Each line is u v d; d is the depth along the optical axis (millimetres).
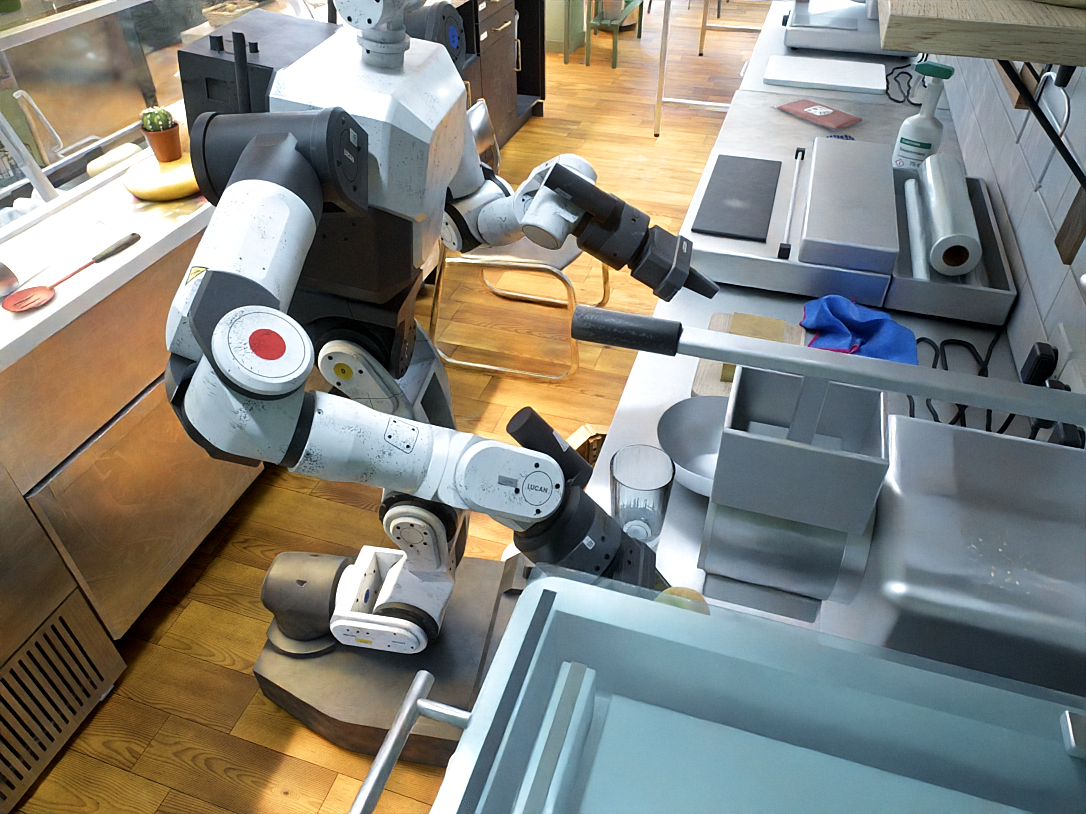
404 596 1548
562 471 764
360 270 1004
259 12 1005
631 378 1237
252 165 716
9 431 1392
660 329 638
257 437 608
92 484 1589
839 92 2309
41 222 1689
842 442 713
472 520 2198
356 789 1619
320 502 2257
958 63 2191
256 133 751
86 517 1590
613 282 3201
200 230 1767
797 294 1428
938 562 610
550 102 4925
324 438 627
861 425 696
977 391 580
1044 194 1270
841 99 2267
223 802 1599
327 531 2171
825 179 1523
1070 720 441
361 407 661
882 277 1336
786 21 2754
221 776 1641
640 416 1164
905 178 1690
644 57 5674
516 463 689
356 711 1575
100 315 1540
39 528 1495
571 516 735
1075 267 1085
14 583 1463
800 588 696
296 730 1720
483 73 3717
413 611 1553
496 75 3880
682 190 3887
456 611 1760
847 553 665
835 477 622
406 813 1581
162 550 1833
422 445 674
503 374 2713
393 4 852
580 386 2667
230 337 585
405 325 1155
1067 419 569
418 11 1083
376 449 651
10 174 3531
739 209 1517
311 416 627
